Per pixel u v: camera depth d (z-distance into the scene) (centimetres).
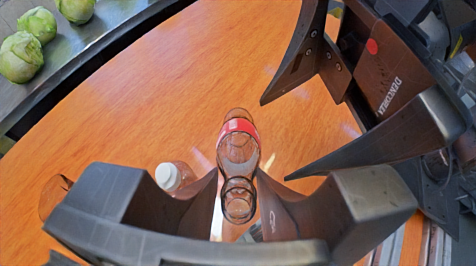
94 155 32.9
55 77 45.1
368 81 9.1
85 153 33.1
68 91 85.4
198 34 57.2
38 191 26.9
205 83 44.2
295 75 15.6
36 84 41.5
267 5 68.2
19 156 31.2
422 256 17.8
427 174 21.7
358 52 11.0
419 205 20.1
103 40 55.1
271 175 30.6
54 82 45.4
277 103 39.9
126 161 32.4
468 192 60.7
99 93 43.5
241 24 59.9
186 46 53.6
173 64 48.9
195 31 58.3
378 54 7.6
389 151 6.3
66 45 53.1
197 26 60.1
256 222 24.7
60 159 31.8
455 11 6.1
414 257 18.7
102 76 47.6
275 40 54.0
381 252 18.2
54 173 29.7
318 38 12.9
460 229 62.5
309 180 29.5
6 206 23.6
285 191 7.5
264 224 9.6
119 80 46.2
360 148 7.9
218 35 56.3
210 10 66.8
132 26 62.6
